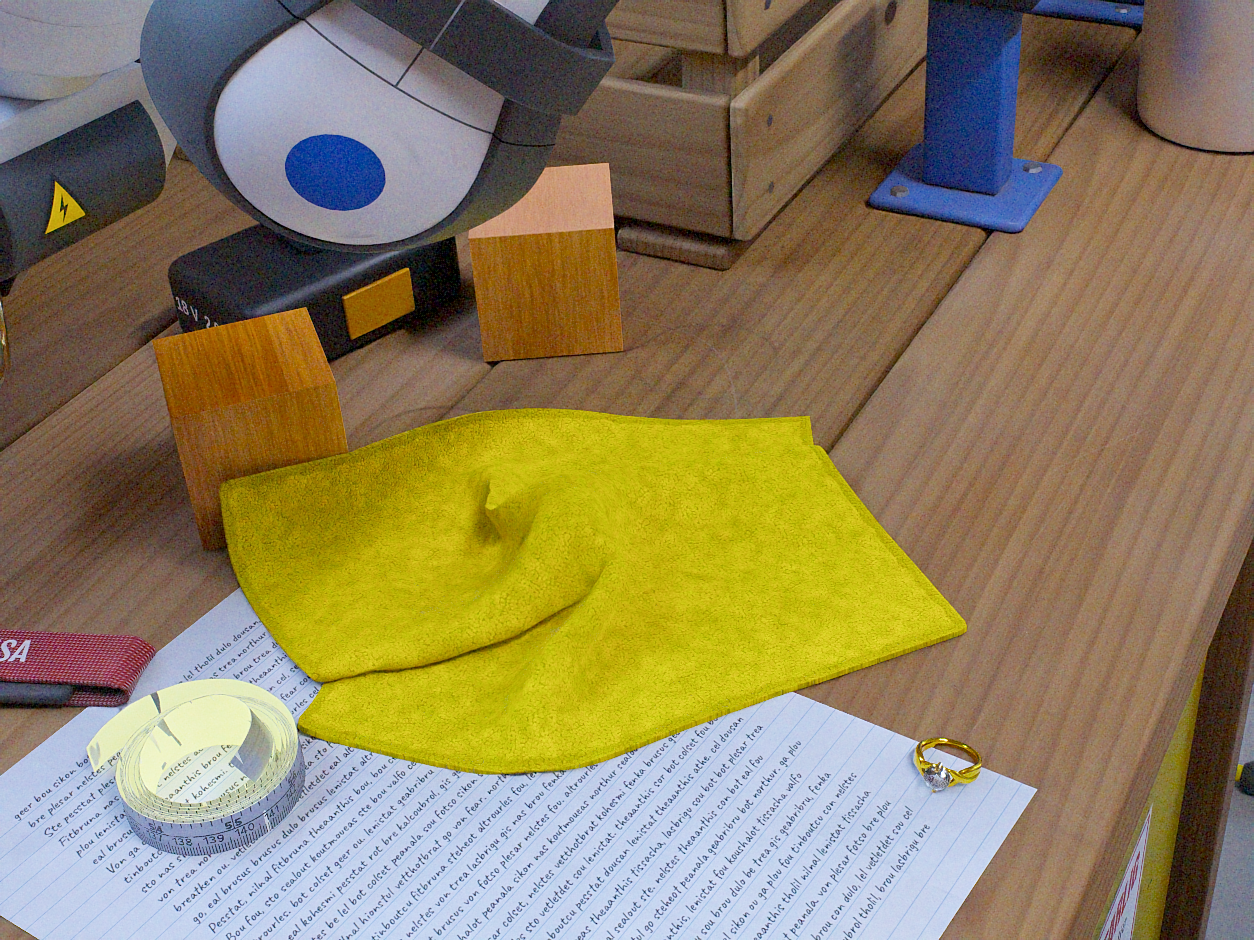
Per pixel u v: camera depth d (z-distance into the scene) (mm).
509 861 560
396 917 545
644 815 572
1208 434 722
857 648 627
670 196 843
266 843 573
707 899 543
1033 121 964
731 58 798
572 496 645
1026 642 629
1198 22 886
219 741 609
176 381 684
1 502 736
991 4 812
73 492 738
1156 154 924
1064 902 535
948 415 745
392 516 706
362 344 816
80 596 682
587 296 783
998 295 820
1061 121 963
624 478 687
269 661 644
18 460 760
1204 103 906
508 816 576
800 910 537
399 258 806
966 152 878
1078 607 642
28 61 515
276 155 417
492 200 440
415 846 568
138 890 560
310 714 615
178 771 601
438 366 800
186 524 716
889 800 571
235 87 408
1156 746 609
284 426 680
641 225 873
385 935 539
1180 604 640
